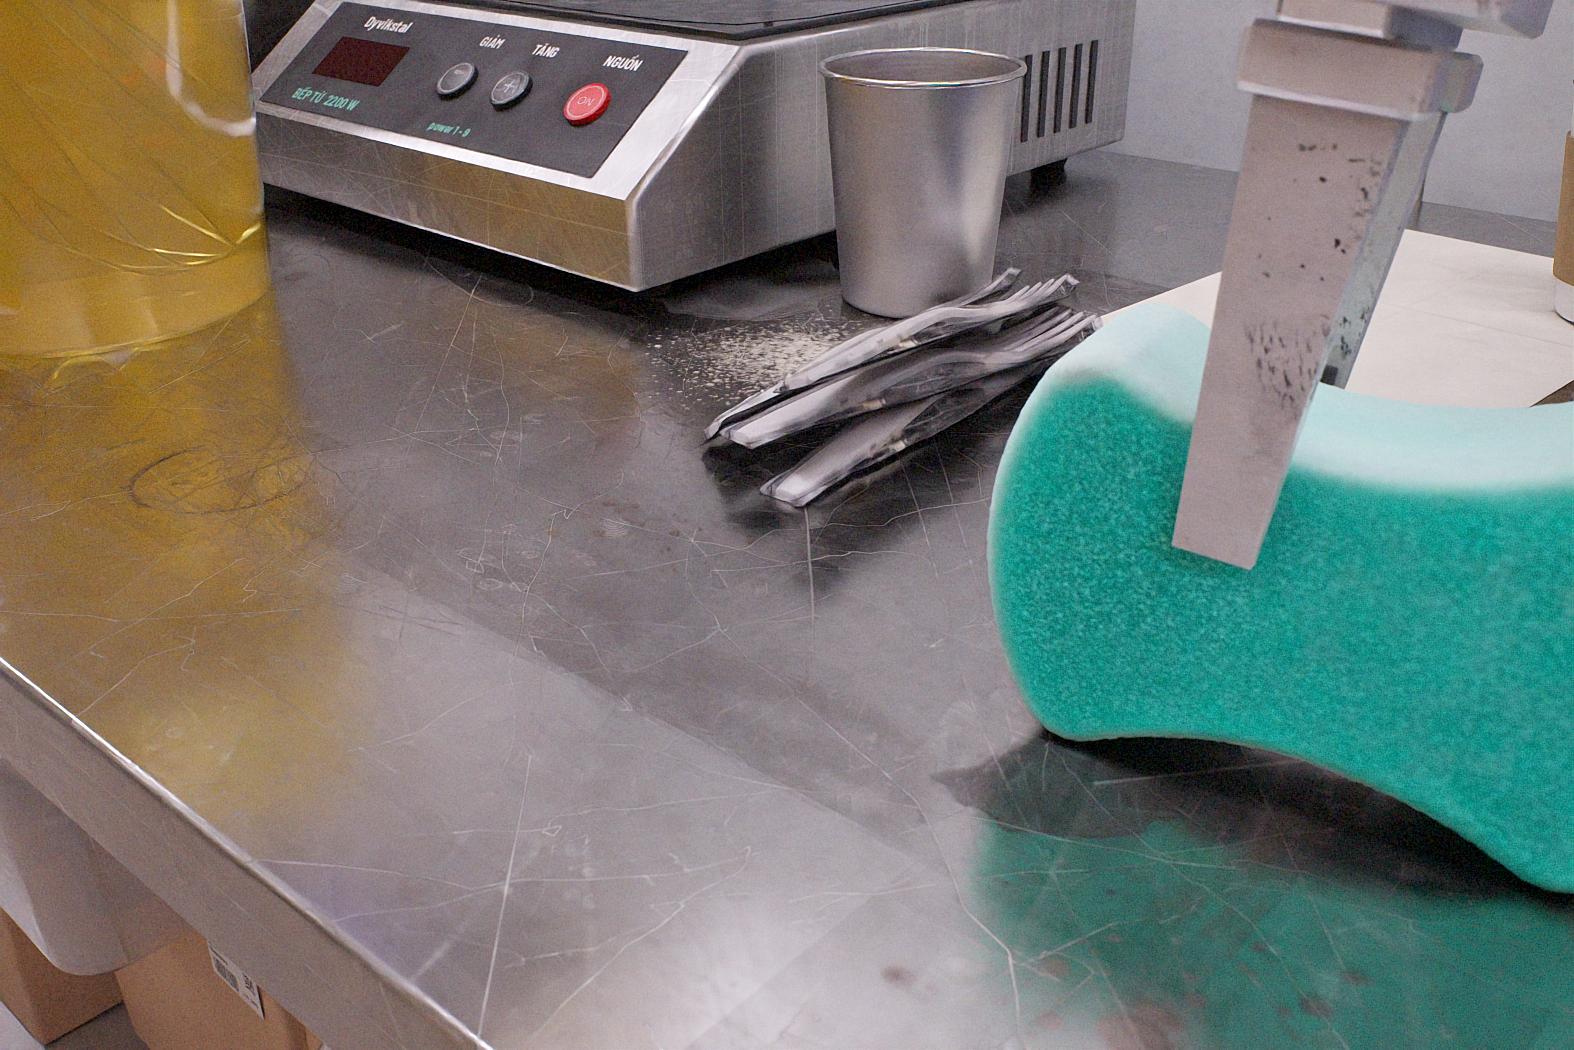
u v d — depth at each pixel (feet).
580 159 2.079
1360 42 0.807
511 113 2.218
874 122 1.929
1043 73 2.595
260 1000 2.841
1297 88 0.827
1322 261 0.871
